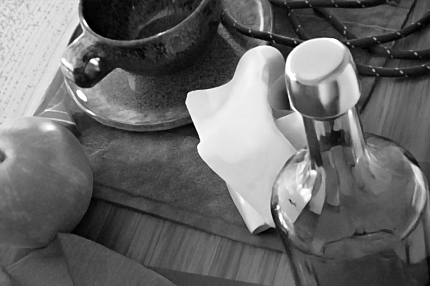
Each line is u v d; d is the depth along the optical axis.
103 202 0.608
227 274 0.549
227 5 0.677
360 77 0.610
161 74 0.628
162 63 0.610
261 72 0.571
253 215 0.549
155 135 0.627
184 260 0.564
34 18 2.166
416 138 0.574
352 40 0.612
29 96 2.007
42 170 0.547
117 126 0.622
